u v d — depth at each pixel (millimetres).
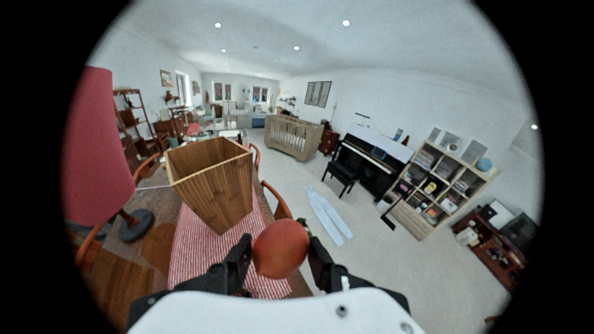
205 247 287
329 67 2395
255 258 74
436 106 1043
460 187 800
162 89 1320
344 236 1289
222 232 341
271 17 821
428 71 880
